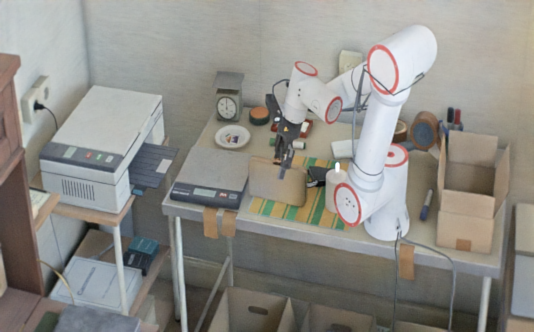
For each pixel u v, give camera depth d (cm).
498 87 315.0
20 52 311.0
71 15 345.6
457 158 294.3
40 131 331.9
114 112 323.1
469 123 324.4
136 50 355.0
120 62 359.7
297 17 328.0
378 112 251.0
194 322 377.4
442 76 320.1
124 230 376.8
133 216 391.2
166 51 351.0
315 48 331.0
